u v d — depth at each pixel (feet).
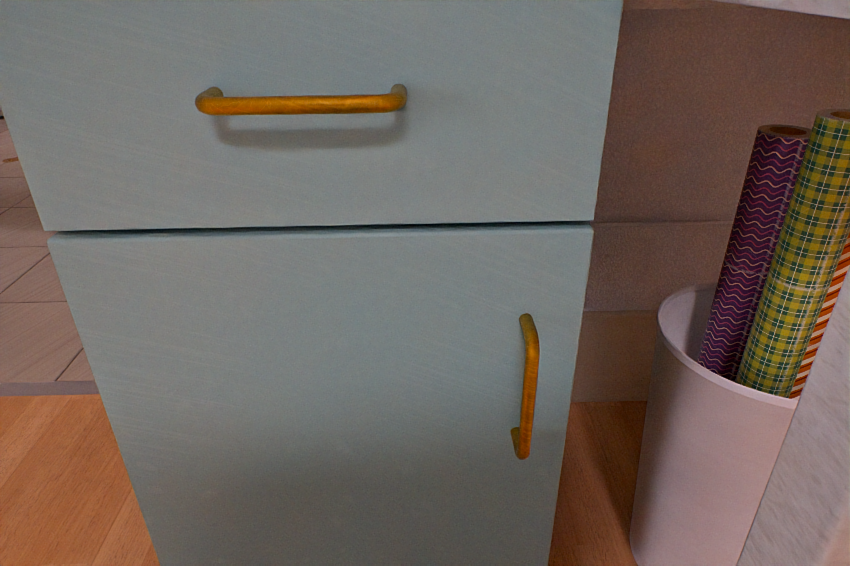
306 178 1.247
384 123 1.196
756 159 1.772
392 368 1.493
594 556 2.489
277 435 1.592
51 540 2.586
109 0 1.076
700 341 2.358
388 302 1.399
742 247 1.879
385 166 1.239
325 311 1.407
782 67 2.540
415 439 1.611
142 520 2.673
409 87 1.163
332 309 1.405
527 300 1.406
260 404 1.539
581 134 1.217
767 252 1.850
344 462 1.646
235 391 1.516
